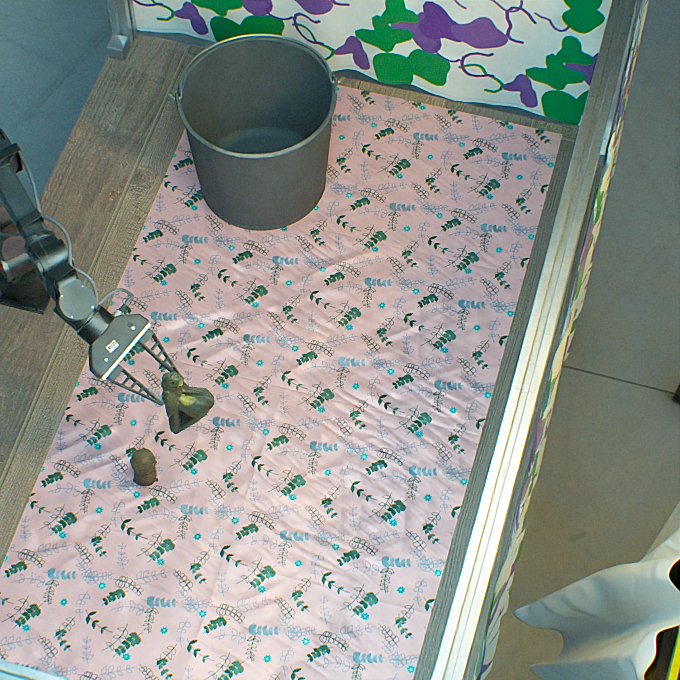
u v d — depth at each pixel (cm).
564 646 296.3
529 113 424.7
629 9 268.3
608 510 366.6
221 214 317.7
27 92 428.9
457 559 282.9
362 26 325.8
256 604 278.6
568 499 368.1
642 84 429.9
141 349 304.5
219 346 304.8
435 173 325.2
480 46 319.7
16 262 297.3
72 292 257.3
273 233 317.8
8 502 288.5
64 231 263.5
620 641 264.8
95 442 294.5
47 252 262.0
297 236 317.4
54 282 257.7
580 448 374.7
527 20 310.7
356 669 272.6
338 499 288.8
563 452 374.1
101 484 290.2
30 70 432.8
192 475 291.2
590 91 259.2
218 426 296.2
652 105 426.2
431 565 282.3
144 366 302.6
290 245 316.4
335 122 331.8
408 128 331.0
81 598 279.1
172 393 267.2
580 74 317.9
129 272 313.3
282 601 278.9
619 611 273.0
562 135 330.2
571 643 293.6
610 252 402.3
